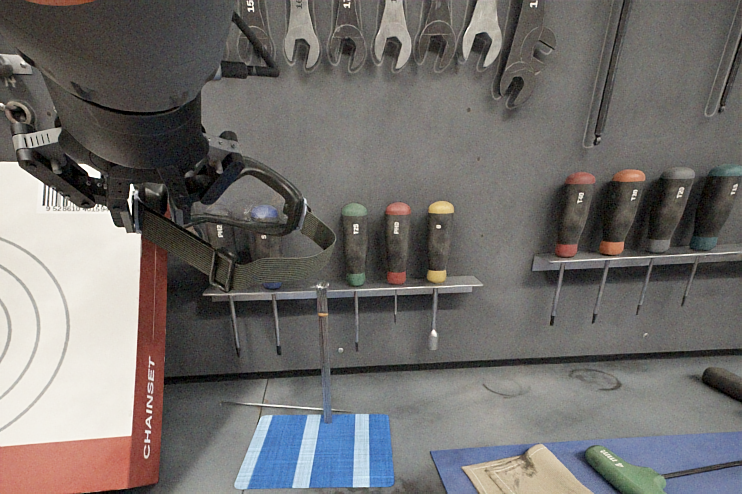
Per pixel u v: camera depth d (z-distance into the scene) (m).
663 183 0.598
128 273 0.467
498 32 0.522
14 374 0.437
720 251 0.633
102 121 0.240
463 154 0.584
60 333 0.448
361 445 0.544
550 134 0.586
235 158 0.330
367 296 0.649
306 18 0.499
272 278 0.383
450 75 0.548
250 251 0.606
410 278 0.642
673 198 0.595
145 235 0.383
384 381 0.693
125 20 0.172
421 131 0.568
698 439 0.560
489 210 0.616
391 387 0.676
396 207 0.564
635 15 0.545
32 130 0.291
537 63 0.537
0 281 0.456
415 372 0.720
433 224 0.579
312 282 0.627
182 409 0.627
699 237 0.631
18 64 0.507
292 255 0.614
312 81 0.536
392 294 0.649
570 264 0.658
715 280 0.694
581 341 0.715
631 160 0.610
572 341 0.713
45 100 0.522
